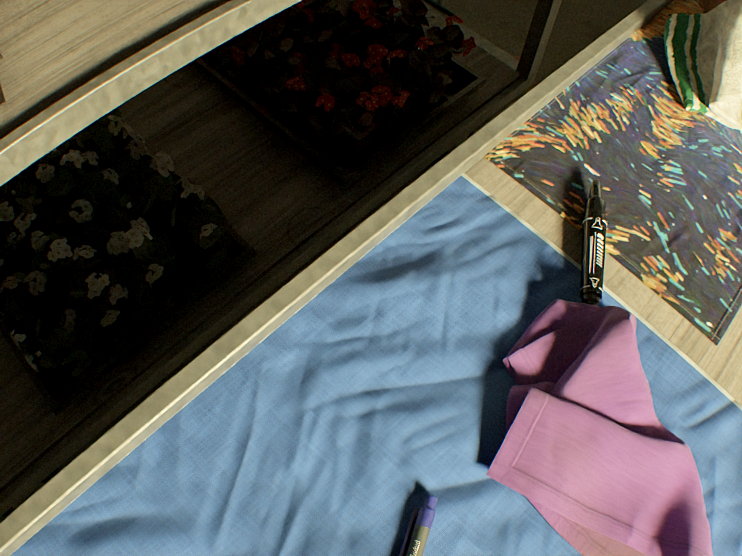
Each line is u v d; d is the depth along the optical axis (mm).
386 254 393
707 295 390
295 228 934
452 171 413
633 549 307
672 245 409
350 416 340
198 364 337
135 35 492
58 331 704
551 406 325
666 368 363
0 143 410
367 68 943
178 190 831
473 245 400
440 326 370
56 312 747
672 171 443
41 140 431
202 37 487
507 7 1545
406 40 1097
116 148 969
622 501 318
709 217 424
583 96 477
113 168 863
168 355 836
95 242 783
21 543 291
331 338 363
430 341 365
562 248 403
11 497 728
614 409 330
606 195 427
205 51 501
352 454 330
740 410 350
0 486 716
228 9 490
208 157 995
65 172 784
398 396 347
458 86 1088
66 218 810
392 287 381
